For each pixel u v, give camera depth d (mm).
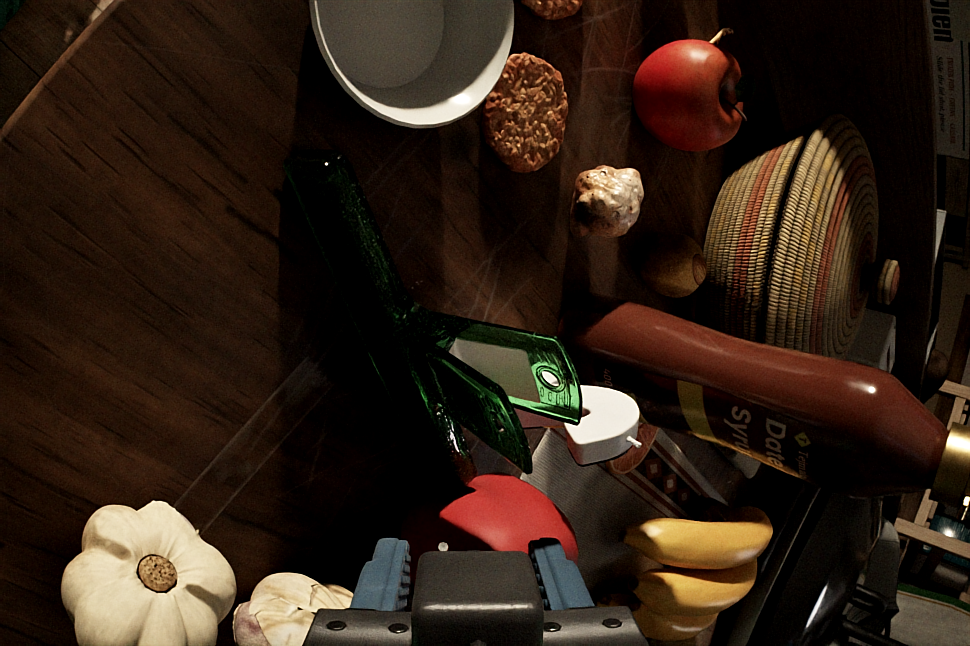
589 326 307
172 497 198
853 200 357
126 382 179
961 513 190
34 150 143
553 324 321
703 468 518
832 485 236
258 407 216
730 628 615
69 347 164
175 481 198
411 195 241
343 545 258
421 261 252
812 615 591
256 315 207
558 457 352
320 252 219
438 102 214
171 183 176
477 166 260
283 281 212
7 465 154
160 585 156
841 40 403
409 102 211
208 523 210
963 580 2140
